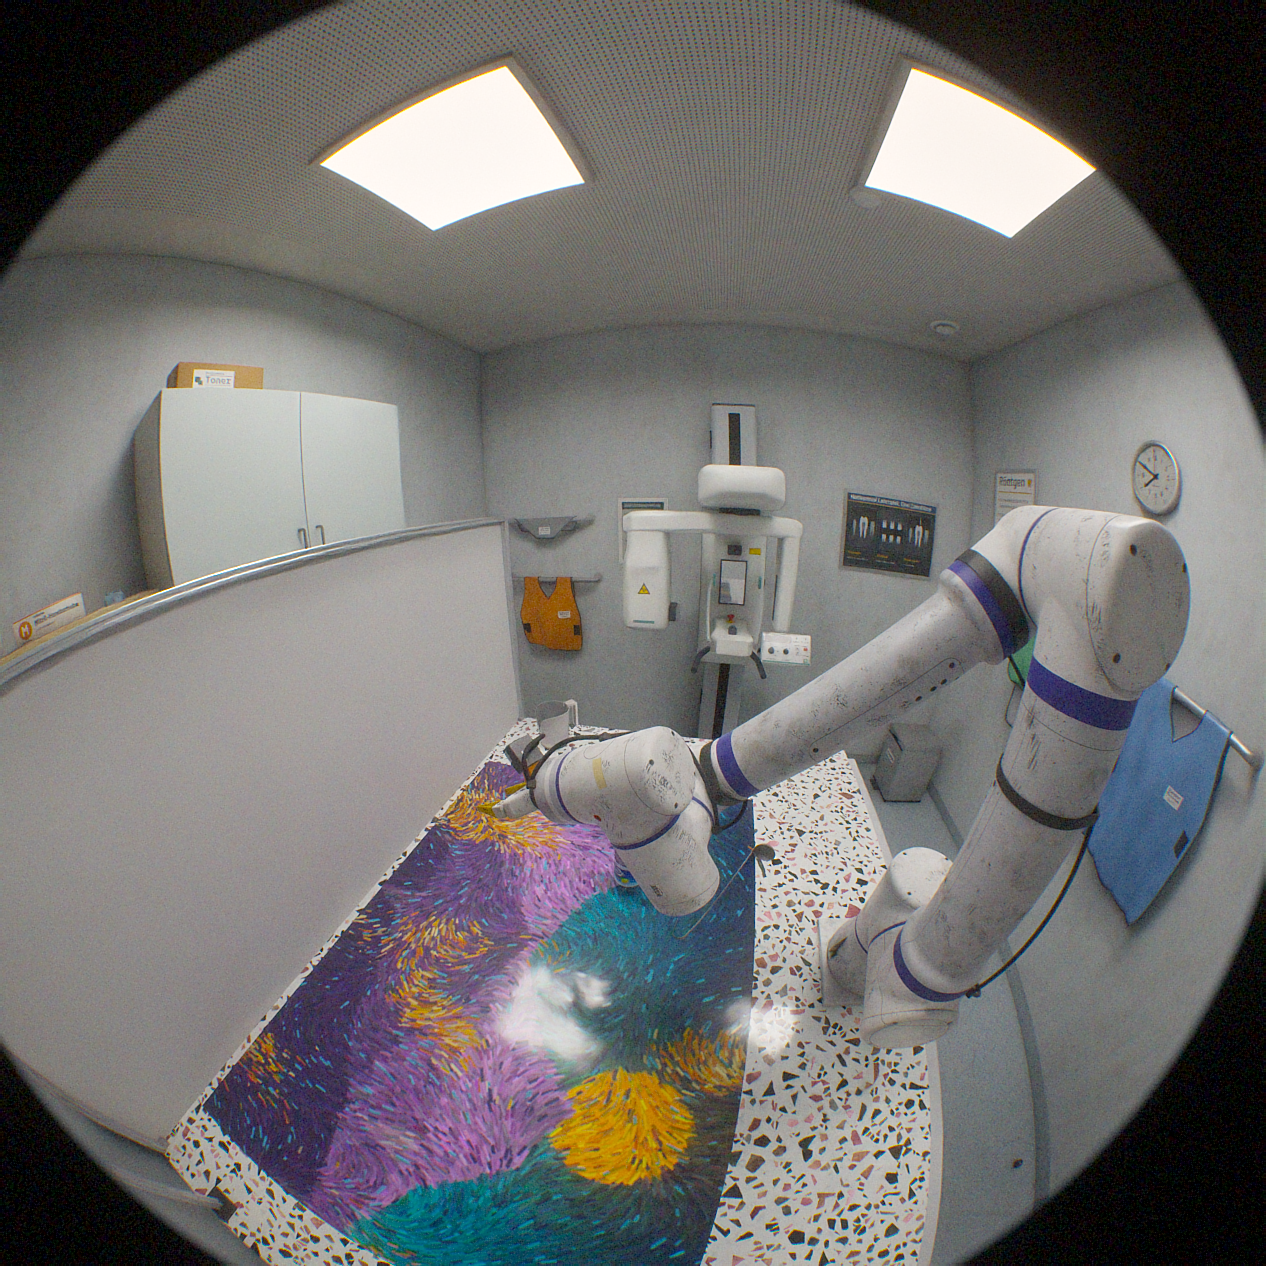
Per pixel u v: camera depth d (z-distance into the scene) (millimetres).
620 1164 286
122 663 305
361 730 825
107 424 412
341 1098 327
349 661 782
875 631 2133
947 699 1983
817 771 1223
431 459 1959
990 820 255
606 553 2472
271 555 893
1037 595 212
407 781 987
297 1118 250
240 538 783
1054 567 179
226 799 482
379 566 842
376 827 865
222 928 415
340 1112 299
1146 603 90
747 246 945
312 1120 260
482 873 912
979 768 1527
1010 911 210
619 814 422
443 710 1140
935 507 1732
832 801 1077
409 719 992
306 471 950
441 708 1130
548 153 489
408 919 759
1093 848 543
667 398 2008
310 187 380
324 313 1027
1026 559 225
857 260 827
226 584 480
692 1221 165
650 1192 230
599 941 734
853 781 1147
